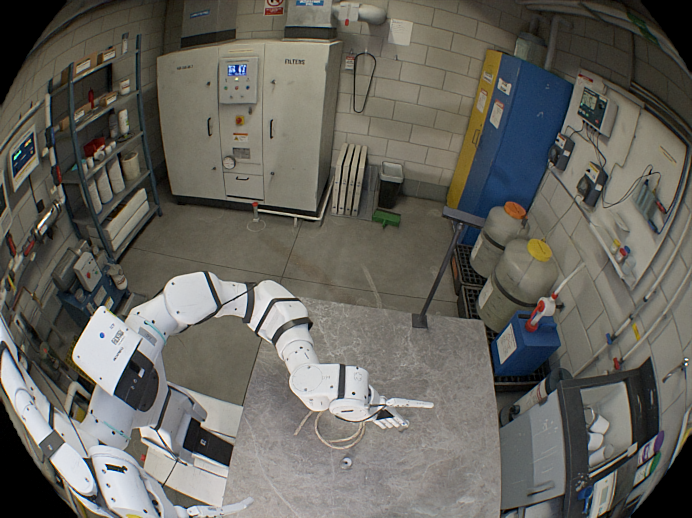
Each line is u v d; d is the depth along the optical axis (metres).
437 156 2.924
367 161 3.048
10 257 0.841
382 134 2.838
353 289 2.224
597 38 1.017
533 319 1.422
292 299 0.805
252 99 1.940
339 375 0.600
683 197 0.604
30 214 1.088
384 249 2.581
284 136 2.178
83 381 1.475
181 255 2.241
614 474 0.422
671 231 0.722
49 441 0.097
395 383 0.965
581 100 1.296
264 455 0.727
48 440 0.096
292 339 0.705
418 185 3.173
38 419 0.107
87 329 0.330
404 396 0.931
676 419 0.308
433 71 2.356
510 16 1.814
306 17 1.688
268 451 0.739
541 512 0.672
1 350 0.087
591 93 1.174
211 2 1.537
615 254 1.073
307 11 1.654
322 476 0.705
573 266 1.586
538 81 1.557
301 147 2.231
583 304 1.422
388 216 2.930
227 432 1.039
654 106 0.695
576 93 1.439
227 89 1.884
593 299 1.334
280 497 0.633
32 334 1.050
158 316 0.528
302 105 2.006
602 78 1.100
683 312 0.568
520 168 2.027
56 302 1.494
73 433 0.226
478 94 2.359
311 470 0.715
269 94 1.956
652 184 0.834
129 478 0.176
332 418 0.852
